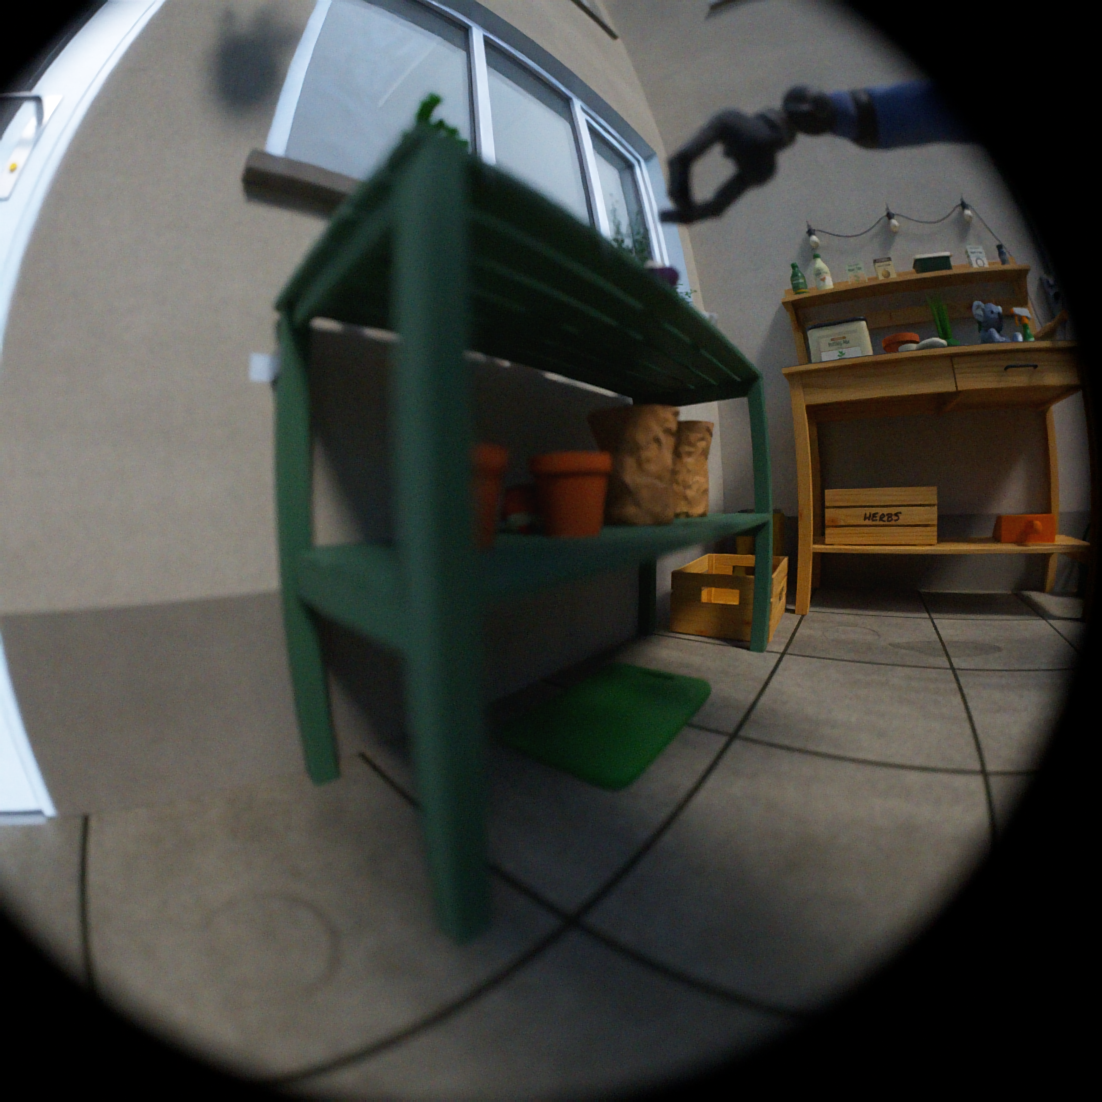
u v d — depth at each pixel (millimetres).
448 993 205
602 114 1452
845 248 1202
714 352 749
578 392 1029
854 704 554
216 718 485
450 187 270
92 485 401
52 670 346
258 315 541
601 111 1433
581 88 1301
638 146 1645
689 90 1552
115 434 420
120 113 343
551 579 329
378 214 329
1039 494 657
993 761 234
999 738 264
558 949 250
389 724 664
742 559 1321
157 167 409
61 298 354
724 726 610
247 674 521
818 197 1232
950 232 794
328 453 616
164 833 355
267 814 441
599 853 378
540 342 735
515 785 532
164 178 420
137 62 326
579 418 1027
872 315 1153
